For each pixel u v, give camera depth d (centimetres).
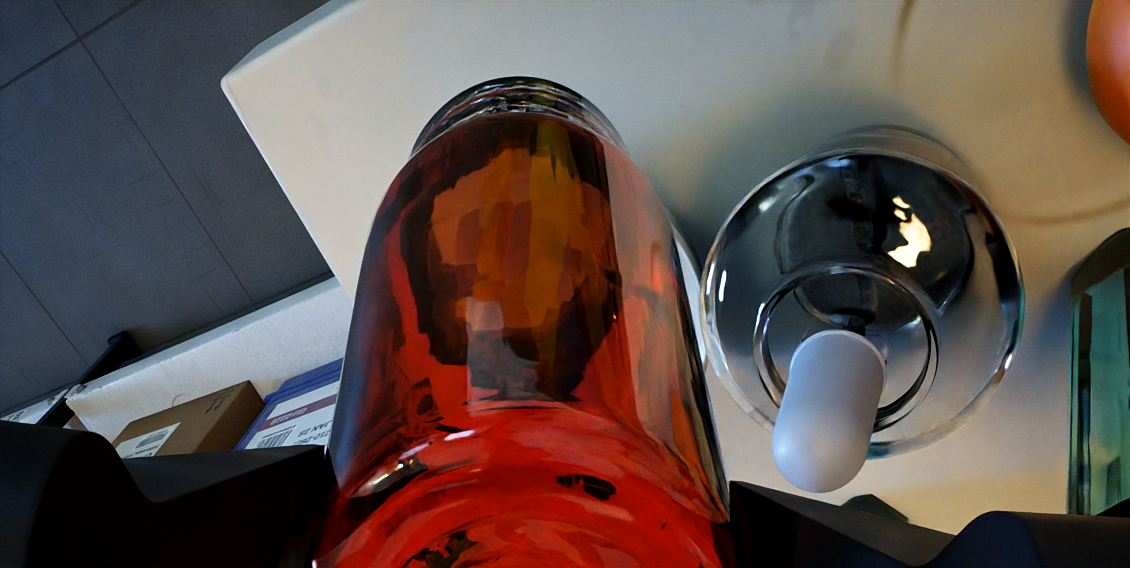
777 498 14.4
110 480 9.3
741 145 39.0
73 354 186.5
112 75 155.6
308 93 42.7
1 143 167.4
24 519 8.2
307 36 41.6
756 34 37.0
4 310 185.5
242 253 165.3
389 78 41.5
